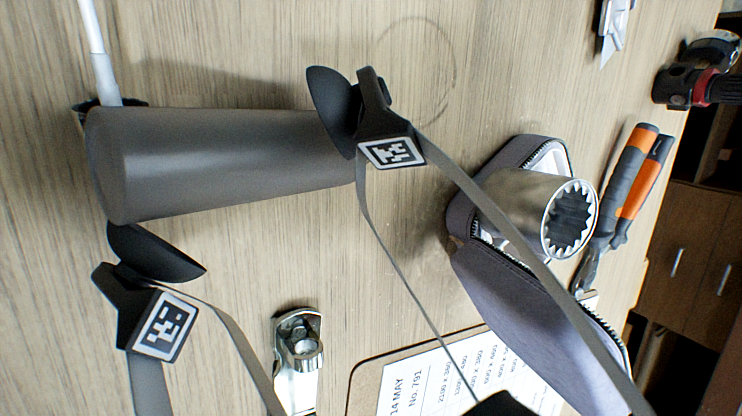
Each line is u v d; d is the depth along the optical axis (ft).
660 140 1.166
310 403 0.776
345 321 0.802
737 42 1.096
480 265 0.669
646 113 1.211
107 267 0.439
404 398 0.972
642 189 1.208
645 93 1.169
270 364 0.734
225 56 0.529
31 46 0.424
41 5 0.418
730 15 4.346
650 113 1.225
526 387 1.330
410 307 0.898
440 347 0.989
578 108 1.009
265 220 0.636
